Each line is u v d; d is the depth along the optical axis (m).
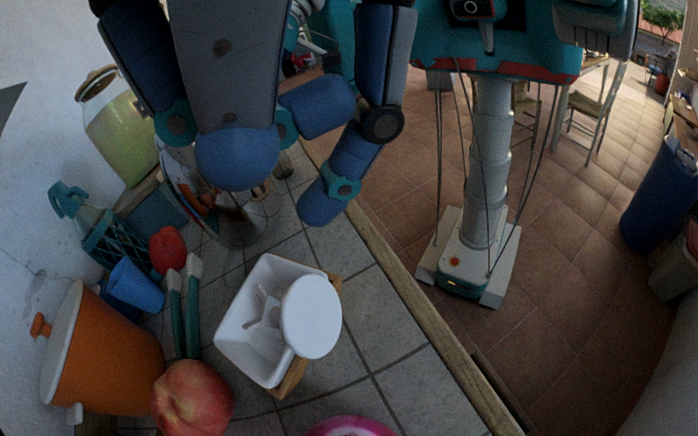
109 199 0.388
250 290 0.205
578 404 0.381
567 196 1.068
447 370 0.144
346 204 0.093
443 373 0.143
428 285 1.043
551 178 1.206
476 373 0.132
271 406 0.154
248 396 0.164
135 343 0.169
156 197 0.357
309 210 0.089
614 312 0.531
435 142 1.847
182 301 0.275
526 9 0.221
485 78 0.425
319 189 0.086
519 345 0.706
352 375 0.164
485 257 0.828
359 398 0.147
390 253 0.238
